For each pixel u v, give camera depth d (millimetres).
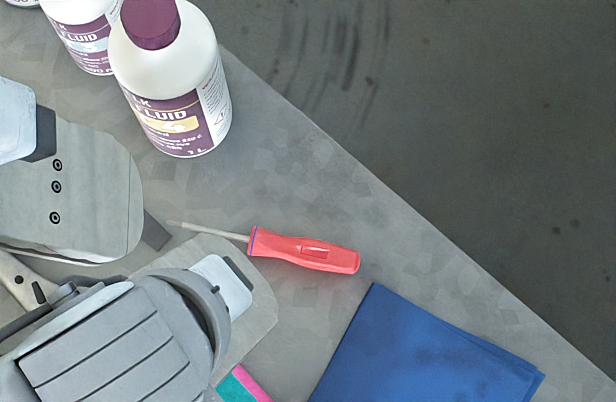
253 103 930
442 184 1841
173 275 553
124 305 484
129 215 706
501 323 881
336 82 1888
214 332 551
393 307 878
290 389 869
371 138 1862
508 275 1801
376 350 869
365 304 881
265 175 914
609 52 1900
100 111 929
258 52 1903
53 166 652
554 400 865
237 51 1903
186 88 759
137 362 478
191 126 836
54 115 572
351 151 1856
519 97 1879
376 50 1903
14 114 535
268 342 879
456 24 1914
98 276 893
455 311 884
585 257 1808
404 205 907
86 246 662
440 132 1864
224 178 914
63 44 945
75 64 940
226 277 608
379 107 1876
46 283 864
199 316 548
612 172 1844
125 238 698
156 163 917
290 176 914
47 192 644
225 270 612
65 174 661
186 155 908
